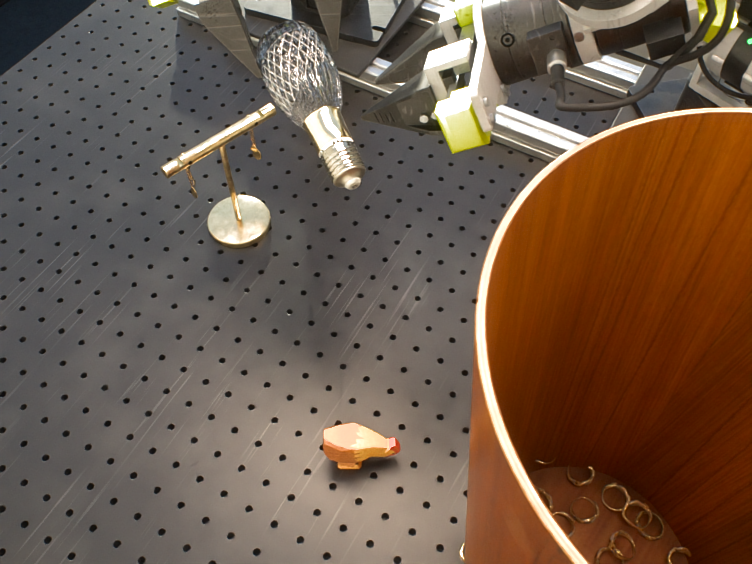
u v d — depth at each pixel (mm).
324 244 762
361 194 801
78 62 924
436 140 847
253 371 680
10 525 600
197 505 611
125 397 664
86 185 805
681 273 420
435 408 661
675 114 332
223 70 912
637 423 545
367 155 833
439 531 600
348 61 868
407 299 725
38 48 932
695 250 404
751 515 496
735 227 386
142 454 635
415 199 797
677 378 492
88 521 603
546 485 608
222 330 704
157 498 614
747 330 434
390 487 620
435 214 786
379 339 700
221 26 507
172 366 682
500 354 390
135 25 959
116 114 872
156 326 711
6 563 584
